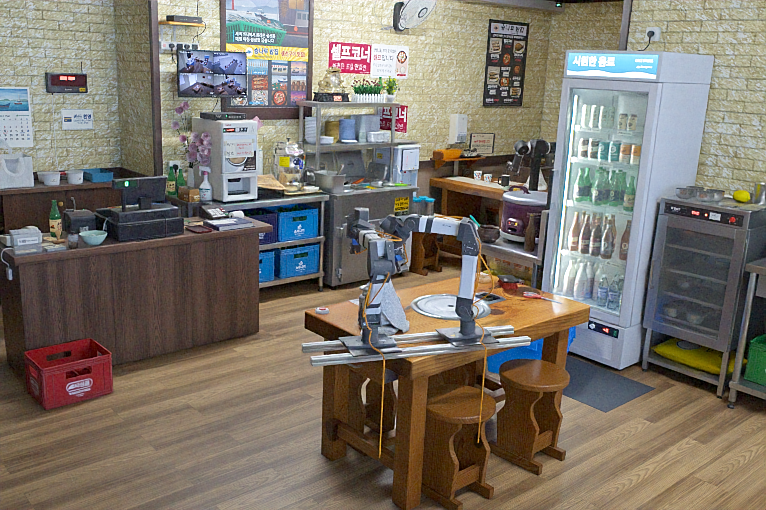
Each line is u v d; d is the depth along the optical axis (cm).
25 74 546.2
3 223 526.1
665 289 460.5
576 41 800.1
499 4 744.0
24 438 355.8
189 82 536.1
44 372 378.9
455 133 746.1
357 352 279.2
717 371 438.5
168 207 449.9
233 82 559.2
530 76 819.2
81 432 363.7
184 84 533.9
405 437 303.5
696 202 426.7
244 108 590.1
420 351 287.2
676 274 467.4
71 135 577.2
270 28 591.1
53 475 325.9
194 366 447.1
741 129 450.8
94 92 581.6
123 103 587.9
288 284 619.5
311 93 629.1
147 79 549.2
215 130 525.4
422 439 307.1
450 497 311.6
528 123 833.9
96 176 563.4
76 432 363.5
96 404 393.4
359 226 292.2
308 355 471.5
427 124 730.3
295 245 613.2
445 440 308.9
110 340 435.5
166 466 336.9
